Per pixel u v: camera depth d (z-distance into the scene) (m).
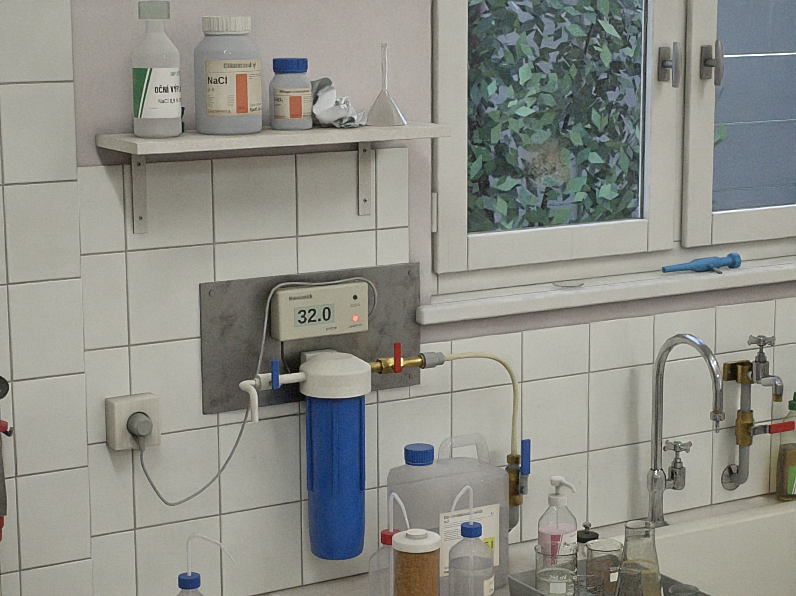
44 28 2.735
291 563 3.103
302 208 3.010
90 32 2.782
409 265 3.128
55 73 2.755
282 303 2.970
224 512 3.021
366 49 3.036
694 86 3.471
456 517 3.027
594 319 3.373
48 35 2.740
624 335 3.406
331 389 2.947
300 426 3.074
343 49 3.013
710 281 3.460
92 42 2.786
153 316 2.900
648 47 3.413
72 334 2.833
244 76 2.772
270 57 2.946
